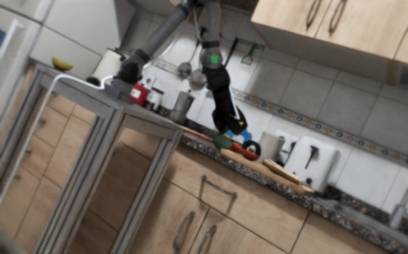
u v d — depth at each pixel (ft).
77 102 3.185
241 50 6.253
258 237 3.647
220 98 4.080
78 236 4.706
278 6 4.921
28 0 5.802
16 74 5.771
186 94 5.821
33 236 5.072
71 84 3.239
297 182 3.683
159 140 4.413
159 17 7.228
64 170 5.038
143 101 6.164
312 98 5.543
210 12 3.832
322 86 5.509
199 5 3.935
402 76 4.666
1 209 5.480
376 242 3.117
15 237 5.248
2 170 3.457
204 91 6.441
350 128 5.217
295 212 3.529
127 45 7.505
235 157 3.871
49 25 5.909
